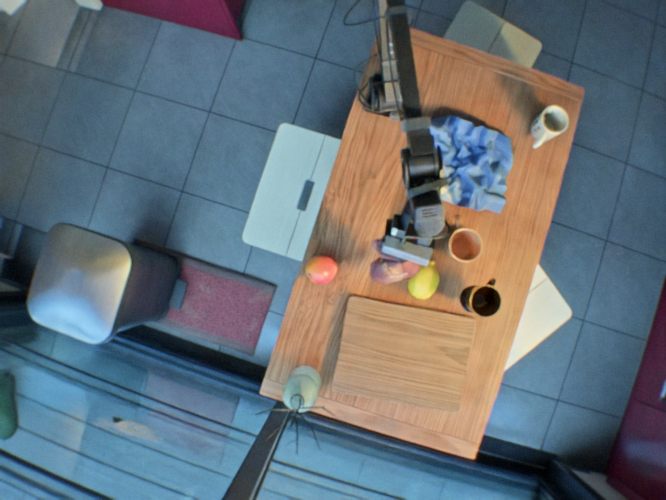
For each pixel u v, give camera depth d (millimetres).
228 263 2356
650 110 2380
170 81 2391
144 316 2035
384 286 1588
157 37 2400
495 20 1940
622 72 2388
